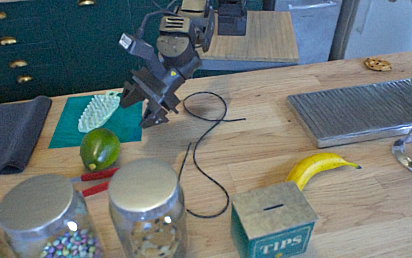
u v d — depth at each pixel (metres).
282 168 0.629
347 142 0.670
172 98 0.614
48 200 0.397
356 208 0.554
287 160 0.645
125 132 0.723
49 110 0.797
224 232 0.526
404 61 0.929
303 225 0.438
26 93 2.062
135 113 0.776
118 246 0.513
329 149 0.665
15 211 0.386
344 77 0.873
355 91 0.777
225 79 0.883
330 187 0.590
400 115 0.703
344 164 0.612
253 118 0.750
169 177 0.419
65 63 1.979
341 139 0.660
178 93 0.837
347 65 0.921
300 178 0.567
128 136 0.712
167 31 0.560
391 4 2.104
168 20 0.563
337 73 0.890
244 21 1.065
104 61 2.028
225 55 1.005
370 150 0.659
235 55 1.003
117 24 1.899
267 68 1.016
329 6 2.014
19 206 0.391
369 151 0.657
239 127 0.726
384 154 0.650
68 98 0.833
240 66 1.024
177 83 0.620
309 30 2.157
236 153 0.664
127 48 0.533
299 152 0.661
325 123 0.691
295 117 0.748
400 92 0.769
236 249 0.503
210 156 0.659
